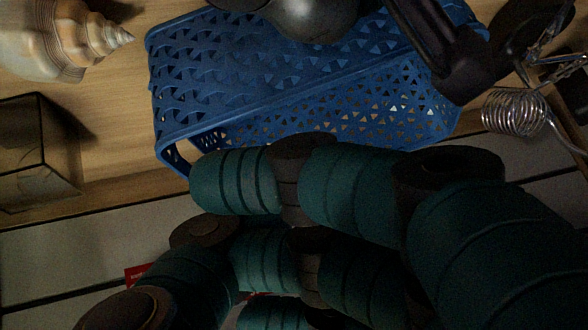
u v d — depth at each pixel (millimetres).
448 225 89
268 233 173
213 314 153
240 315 192
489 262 74
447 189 98
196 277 153
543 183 697
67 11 289
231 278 166
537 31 487
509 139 724
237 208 155
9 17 274
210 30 352
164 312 131
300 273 161
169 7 351
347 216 124
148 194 580
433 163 111
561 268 67
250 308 190
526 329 62
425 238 94
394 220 114
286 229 175
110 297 144
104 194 570
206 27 352
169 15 358
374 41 314
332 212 129
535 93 490
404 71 513
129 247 547
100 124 465
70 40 290
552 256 70
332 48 319
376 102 510
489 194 91
